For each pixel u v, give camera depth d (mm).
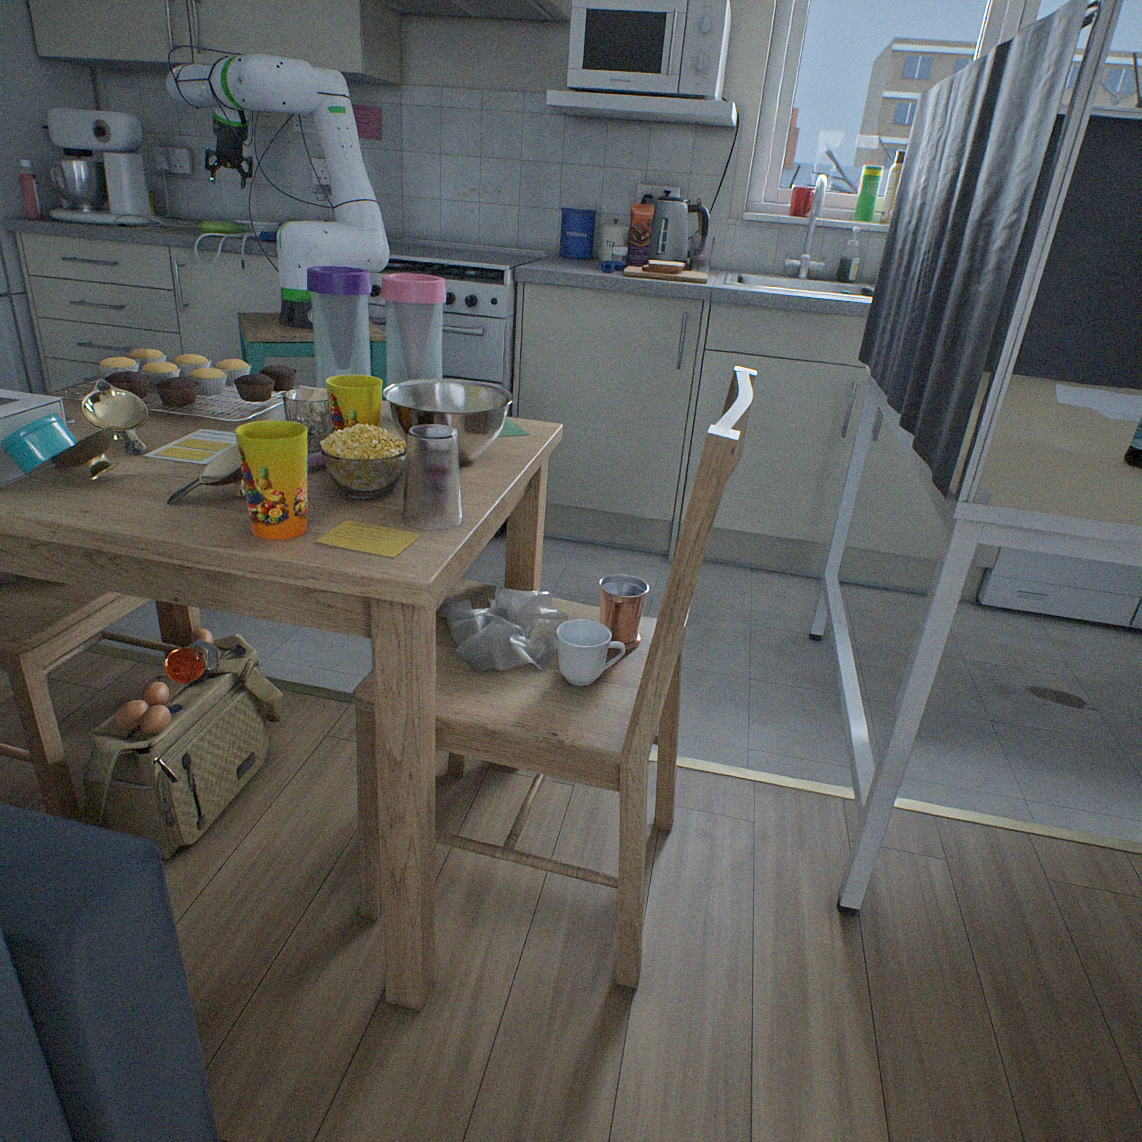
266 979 1267
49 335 2923
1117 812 1774
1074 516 1090
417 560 945
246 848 1504
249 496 949
